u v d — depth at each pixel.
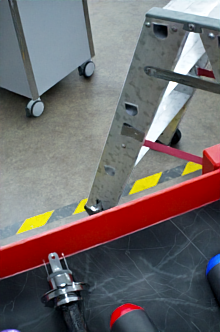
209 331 0.360
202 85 0.921
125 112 1.106
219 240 0.425
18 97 2.096
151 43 0.928
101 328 0.374
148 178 1.638
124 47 2.313
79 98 2.033
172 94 1.490
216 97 1.934
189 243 0.427
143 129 1.110
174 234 0.437
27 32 1.731
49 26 1.814
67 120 1.929
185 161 1.679
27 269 0.428
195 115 1.862
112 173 1.310
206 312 0.373
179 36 0.878
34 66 1.834
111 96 2.017
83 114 1.946
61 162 1.748
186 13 0.864
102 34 2.440
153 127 1.381
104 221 0.419
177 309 0.379
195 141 1.750
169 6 0.938
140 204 0.422
